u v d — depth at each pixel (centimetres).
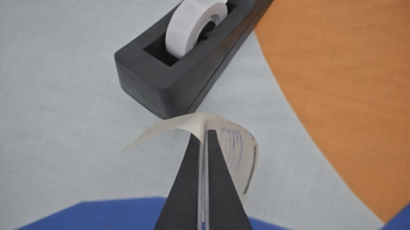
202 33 29.3
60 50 35.8
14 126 33.5
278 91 31.3
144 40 28.5
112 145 31.6
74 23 36.7
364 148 28.7
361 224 26.8
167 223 11.3
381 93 30.1
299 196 28.1
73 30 36.4
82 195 30.3
